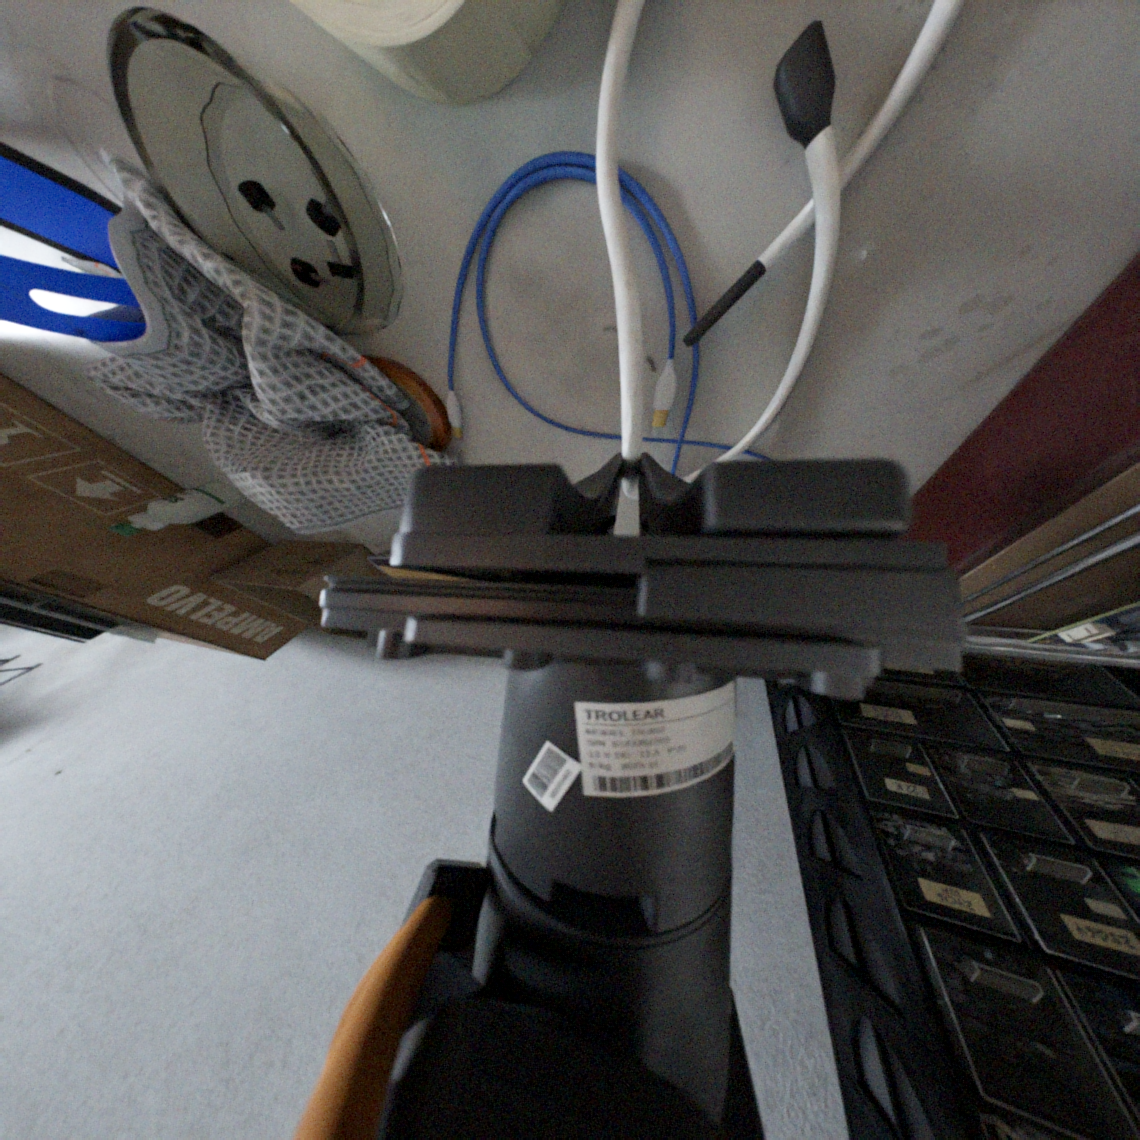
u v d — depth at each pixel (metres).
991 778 0.249
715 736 0.052
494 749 0.473
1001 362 0.143
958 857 0.216
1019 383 0.145
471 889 0.055
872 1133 0.198
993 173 0.105
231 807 0.464
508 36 0.095
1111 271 0.116
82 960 0.352
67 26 0.119
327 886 0.372
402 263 0.159
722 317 0.151
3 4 0.118
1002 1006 0.169
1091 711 0.270
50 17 0.118
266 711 0.601
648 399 0.191
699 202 0.123
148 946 0.353
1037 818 0.233
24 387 0.331
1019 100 0.094
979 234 0.115
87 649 0.881
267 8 0.107
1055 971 0.175
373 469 0.233
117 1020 0.312
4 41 0.126
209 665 0.740
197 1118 0.261
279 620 0.577
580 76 0.106
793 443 0.195
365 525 0.397
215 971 0.329
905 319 0.138
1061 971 0.175
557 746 0.050
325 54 0.112
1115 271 0.116
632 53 0.100
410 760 0.480
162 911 0.377
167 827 0.455
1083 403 0.121
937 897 0.200
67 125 0.142
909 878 0.265
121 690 0.716
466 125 0.119
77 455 0.364
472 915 0.053
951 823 0.228
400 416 0.221
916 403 0.164
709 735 0.051
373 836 0.406
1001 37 0.087
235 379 0.191
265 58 0.116
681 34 0.096
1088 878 0.191
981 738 0.279
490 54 0.098
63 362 0.290
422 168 0.131
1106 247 0.112
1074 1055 0.154
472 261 0.153
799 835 0.332
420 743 0.500
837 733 0.284
